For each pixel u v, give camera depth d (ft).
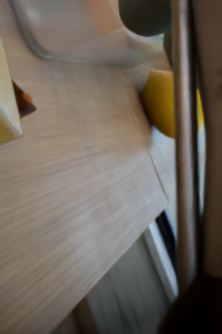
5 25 0.900
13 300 0.592
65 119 0.988
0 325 0.552
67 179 0.879
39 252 0.691
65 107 1.015
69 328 6.831
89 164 1.010
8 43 0.880
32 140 0.813
